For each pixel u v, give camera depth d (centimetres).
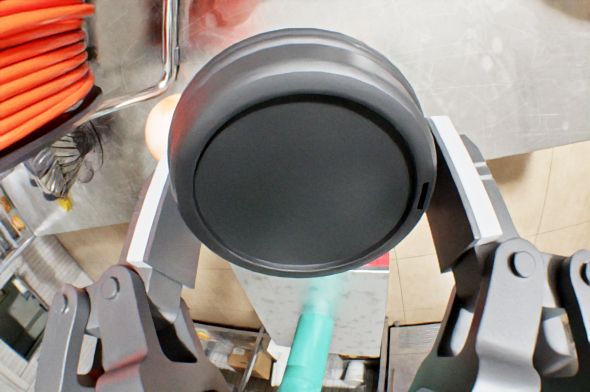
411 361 145.8
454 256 5.1
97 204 44.4
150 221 5.7
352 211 5.9
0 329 349.6
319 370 49.4
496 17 15.3
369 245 6.6
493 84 18.6
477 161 5.6
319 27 20.1
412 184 5.4
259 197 5.6
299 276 7.1
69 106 13.2
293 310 62.3
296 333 58.0
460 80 19.4
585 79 14.5
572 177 90.5
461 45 17.7
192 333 5.9
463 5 15.8
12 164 9.3
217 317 259.4
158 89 23.7
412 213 5.7
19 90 8.9
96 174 39.0
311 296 56.7
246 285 60.5
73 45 12.7
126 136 32.2
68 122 13.4
